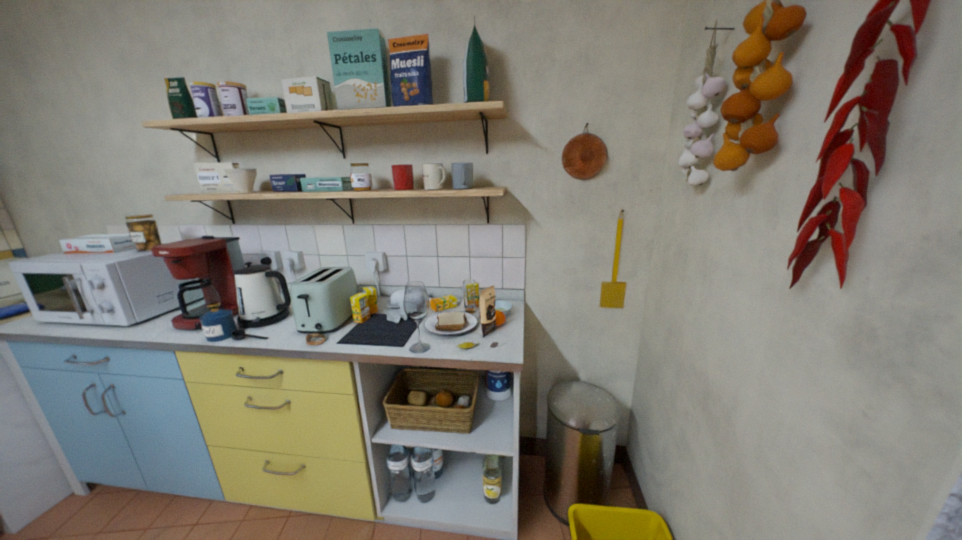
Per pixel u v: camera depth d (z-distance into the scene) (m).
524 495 1.506
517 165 1.296
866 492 0.488
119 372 1.268
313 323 1.167
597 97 1.186
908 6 0.446
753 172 0.742
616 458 1.646
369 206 1.436
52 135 1.558
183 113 1.291
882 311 0.471
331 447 1.224
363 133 1.345
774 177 0.679
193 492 1.427
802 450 0.600
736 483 0.781
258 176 1.469
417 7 1.184
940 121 0.409
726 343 0.828
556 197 1.311
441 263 1.455
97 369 1.280
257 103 1.228
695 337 0.978
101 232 1.687
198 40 1.330
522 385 1.597
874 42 0.460
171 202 1.574
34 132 1.568
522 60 1.186
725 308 0.835
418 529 1.373
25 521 1.429
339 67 1.167
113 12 1.345
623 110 1.187
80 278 1.223
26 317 1.402
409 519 1.309
